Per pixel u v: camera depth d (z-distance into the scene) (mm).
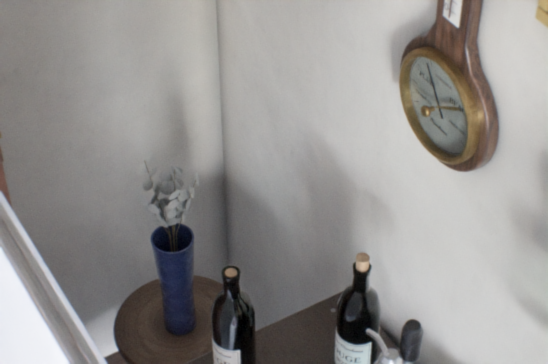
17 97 2268
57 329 1073
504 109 1630
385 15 1820
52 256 2582
